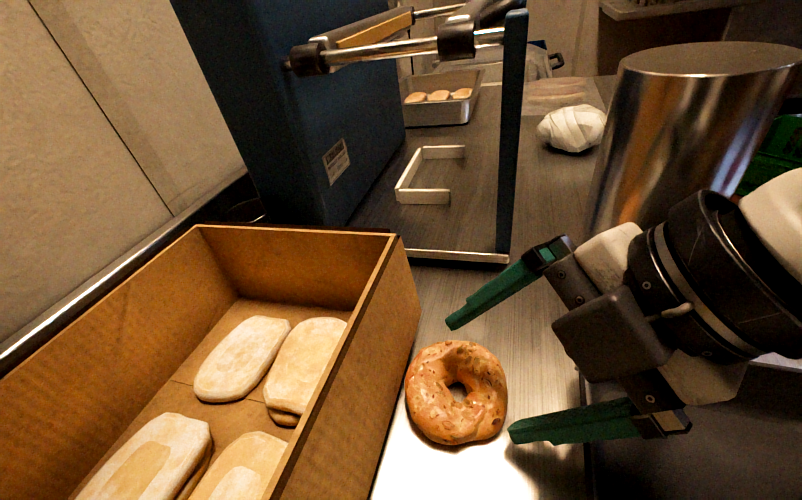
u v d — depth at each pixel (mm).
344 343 217
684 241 125
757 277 114
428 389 278
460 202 507
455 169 595
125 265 372
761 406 251
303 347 324
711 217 133
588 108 613
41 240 323
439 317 374
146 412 326
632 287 144
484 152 633
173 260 348
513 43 268
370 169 570
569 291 173
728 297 113
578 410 206
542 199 527
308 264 359
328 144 435
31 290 318
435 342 349
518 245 450
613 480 234
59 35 324
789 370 235
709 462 234
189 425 279
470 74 1019
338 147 460
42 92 316
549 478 244
